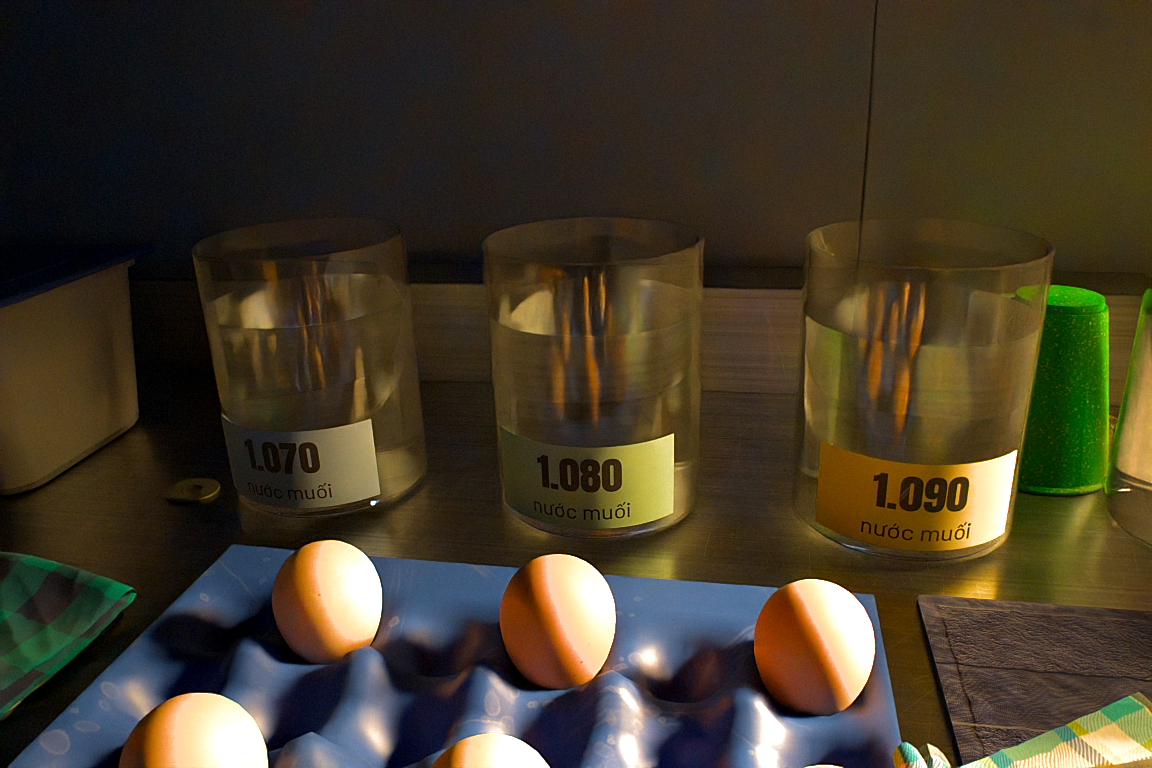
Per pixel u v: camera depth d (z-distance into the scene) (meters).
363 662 0.340
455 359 0.702
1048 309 0.489
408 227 0.739
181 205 0.772
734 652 0.353
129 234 0.792
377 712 0.334
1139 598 0.411
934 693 0.359
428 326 0.696
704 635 0.363
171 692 0.355
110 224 0.792
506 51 0.673
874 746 0.302
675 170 0.681
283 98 0.720
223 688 0.343
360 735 0.326
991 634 0.386
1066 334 0.486
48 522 0.516
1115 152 0.618
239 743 0.271
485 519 0.504
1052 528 0.472
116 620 0.421
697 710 0.323
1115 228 0.636
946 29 0.611
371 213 0.741
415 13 0.676
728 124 0.662
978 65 0.616
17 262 0.580
